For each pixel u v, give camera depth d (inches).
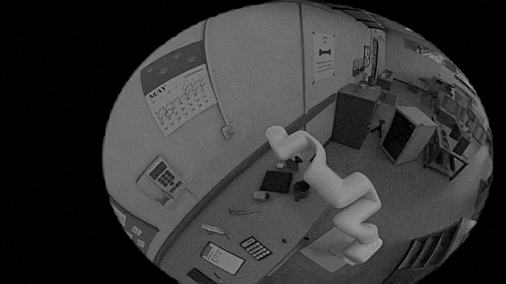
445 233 28.99
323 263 48.56
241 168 39.34
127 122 10.56
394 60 176.34
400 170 80.18
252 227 30.10
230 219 31.21
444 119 73.57
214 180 33.53
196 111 21.69
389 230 56.81
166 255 19.68
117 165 10.38
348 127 83.31
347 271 44.46
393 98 146.81
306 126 58.61
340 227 17.94
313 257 51.05
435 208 59.72
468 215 45.28
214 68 19.33
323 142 88.00
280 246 27.06
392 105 133.70
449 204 58.70
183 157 23.83
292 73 36.92
